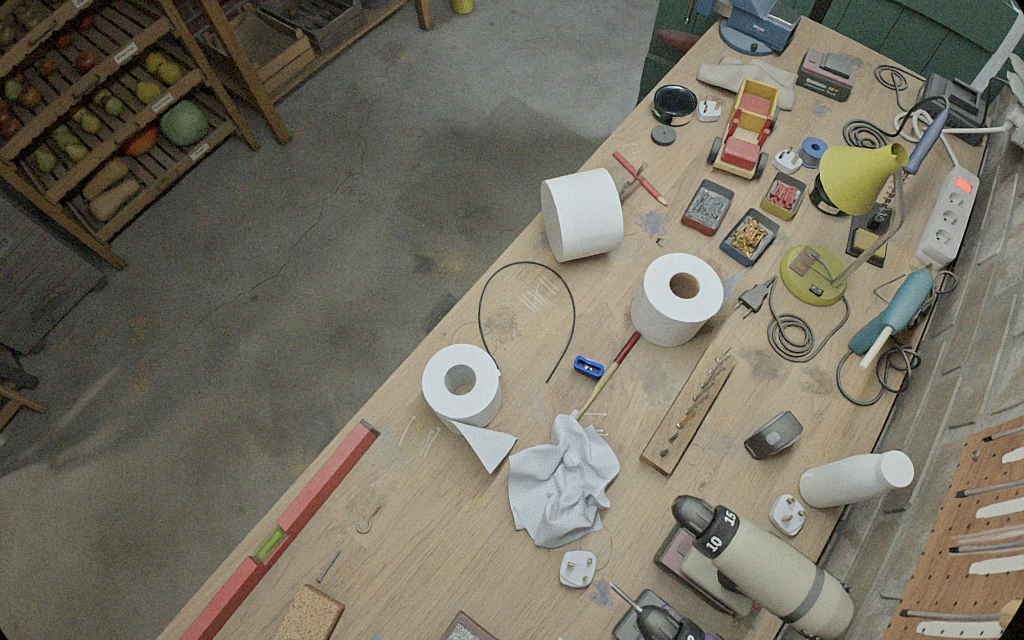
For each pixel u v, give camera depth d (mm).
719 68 1001
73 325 1875
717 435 729
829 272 807
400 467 731
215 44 2079
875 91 1012
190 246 2004
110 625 1410
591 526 682
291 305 1867
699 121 985
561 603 647
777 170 928
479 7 2560
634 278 844
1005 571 299
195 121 1939
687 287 756
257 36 2167
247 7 2124
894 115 981
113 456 1647
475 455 733
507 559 673
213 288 1914
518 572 665
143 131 1966
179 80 1750
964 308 709
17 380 1685
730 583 546
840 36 1090
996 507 357
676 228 882
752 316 806
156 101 1715
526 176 2071
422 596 657
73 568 1485
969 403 558
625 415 748
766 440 671
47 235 1624
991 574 313
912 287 681
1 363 1613
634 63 2331
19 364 1744
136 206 1881
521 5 2552
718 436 729
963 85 923
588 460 703
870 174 610
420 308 1839
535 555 673
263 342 1808
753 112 930
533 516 682
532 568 667
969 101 901
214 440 1662
